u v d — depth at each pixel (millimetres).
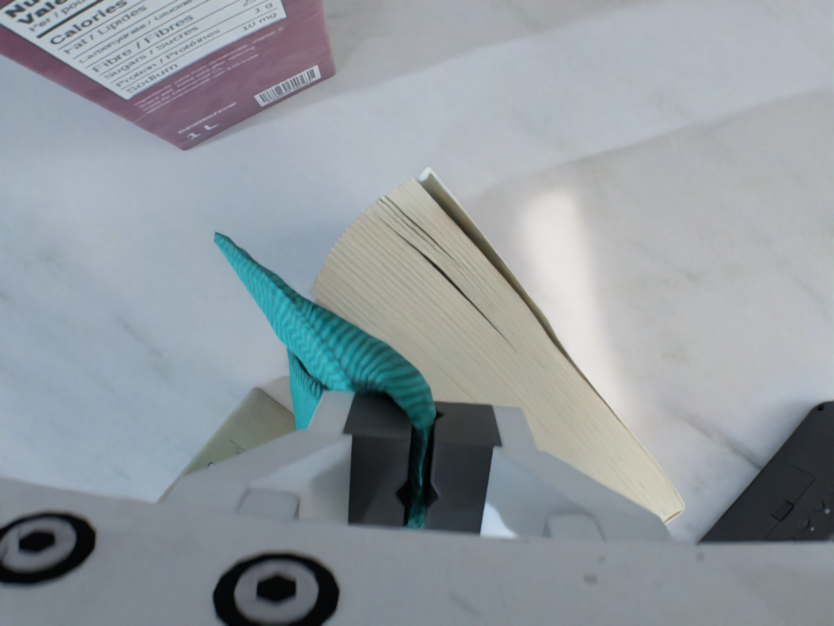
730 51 310
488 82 300
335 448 74
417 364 133
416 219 129
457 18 295
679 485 338
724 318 328
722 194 319
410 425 82
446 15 294
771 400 337
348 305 130
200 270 298
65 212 288
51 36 135
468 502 80
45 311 292
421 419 82
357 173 300
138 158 288
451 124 301
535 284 315
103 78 172
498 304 133
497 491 77
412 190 128
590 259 316
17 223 285
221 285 300
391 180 302
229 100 251
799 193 324
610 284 319
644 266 320
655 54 306
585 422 138
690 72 309
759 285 328
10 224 285
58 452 302
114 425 303
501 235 310
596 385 325
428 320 131
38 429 299
